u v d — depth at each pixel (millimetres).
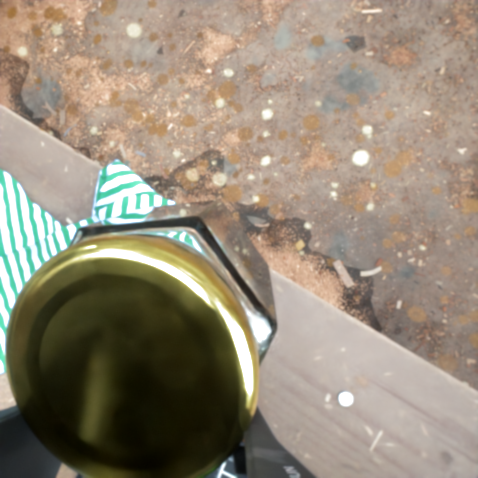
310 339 280
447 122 1031
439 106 1035
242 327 89
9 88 1266
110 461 101
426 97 1041
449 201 1025
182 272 89
